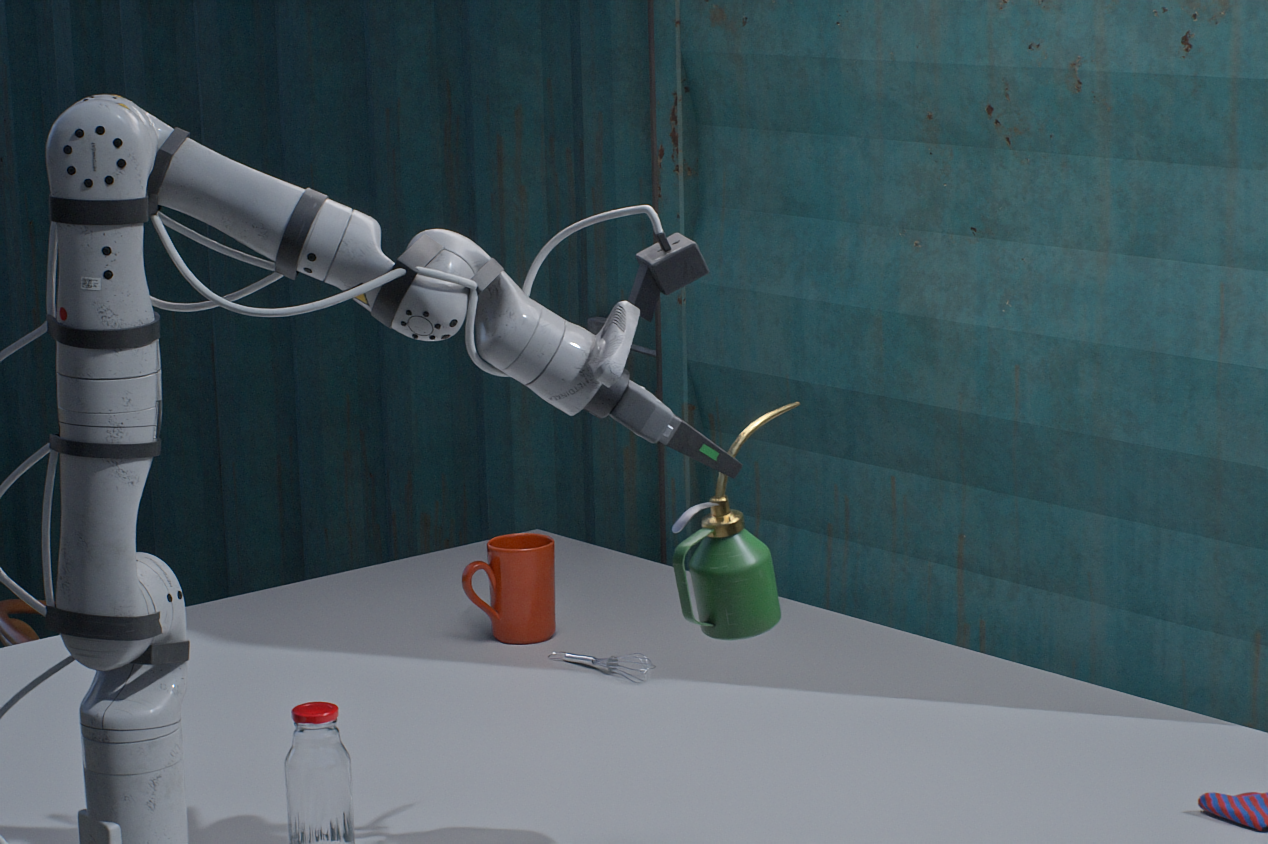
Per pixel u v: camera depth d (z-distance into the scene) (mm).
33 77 5252
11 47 5260
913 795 2703
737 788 2738
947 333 3235
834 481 3478
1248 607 2968
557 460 4082
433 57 4174
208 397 4910
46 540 2347
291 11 4423
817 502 3510
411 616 3418
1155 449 3005
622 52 3768
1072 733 2883
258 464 4767
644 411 2352
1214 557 2996
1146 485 3040
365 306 2319
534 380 2348
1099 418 3063
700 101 3559
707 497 3689
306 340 4545
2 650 3315
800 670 3139
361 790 2763
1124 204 3021
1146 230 3001
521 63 3975
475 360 2344
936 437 3294
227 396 4788
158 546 5084
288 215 2280
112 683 2396
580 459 4036
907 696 3029
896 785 2734
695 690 3073
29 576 5634
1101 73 2983
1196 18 2866
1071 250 3093
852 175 3363
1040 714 2951
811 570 3520
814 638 3270
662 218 3623
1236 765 2766
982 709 2974
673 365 3653
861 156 3345
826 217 3413
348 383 4507
